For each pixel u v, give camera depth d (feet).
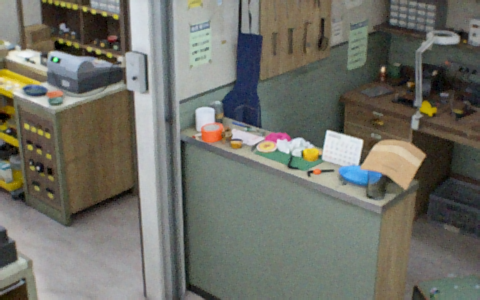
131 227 15.717
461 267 14.238
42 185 15.912
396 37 16.634
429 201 15.626
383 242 10.425
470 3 15.200
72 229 15.631
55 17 24.236
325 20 14.631
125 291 13.602
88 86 15.515
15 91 16.789
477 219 15.033
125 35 15.541
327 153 11.307
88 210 16.383
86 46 22.679
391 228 10.496
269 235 11.712
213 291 13.061
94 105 15.455
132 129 16.373
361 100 15.249
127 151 16.488
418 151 10.677
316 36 14.546
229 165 11.849
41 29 23.089
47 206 15.999
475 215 16.065
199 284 13.267
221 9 12.446
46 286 13.720
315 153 11.311
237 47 12.792
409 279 13.902
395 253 10.814
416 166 10.363
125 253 14.787
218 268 12.782
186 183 12.680
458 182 16.158
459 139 14.104
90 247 14.985
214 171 12.124
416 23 15.470
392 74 16.458
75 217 16.097
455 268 14.211
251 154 11.571
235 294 12.687
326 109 15.560
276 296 12.018
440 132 14.340
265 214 11.634
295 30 14.002
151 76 11.541
